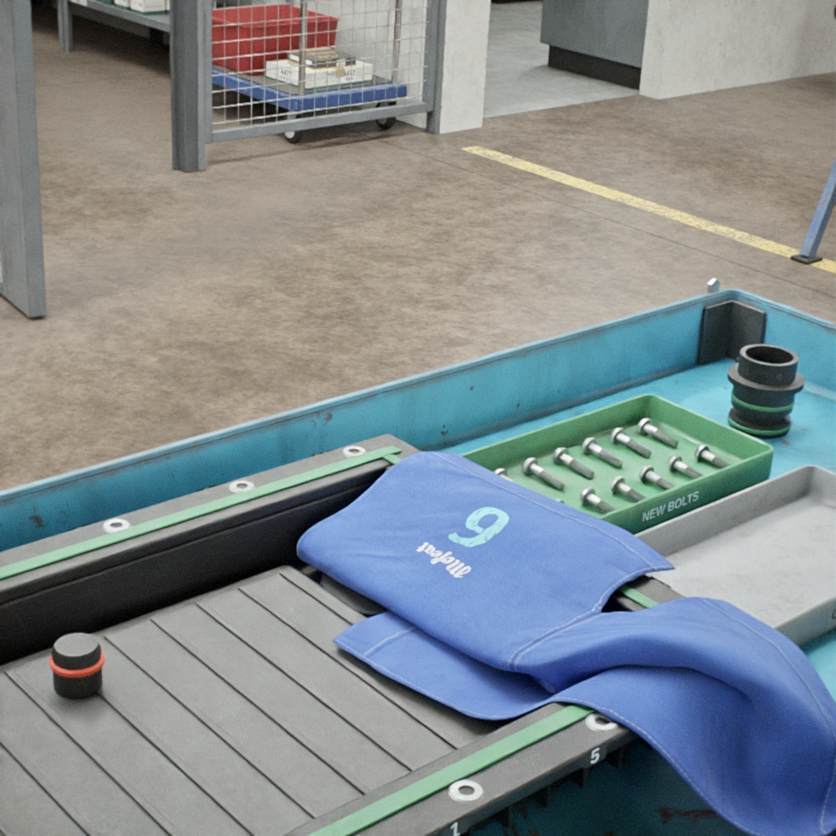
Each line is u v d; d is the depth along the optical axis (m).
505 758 0.646
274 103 5.127
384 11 5.465
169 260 3.984
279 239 4.192
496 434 1.074
